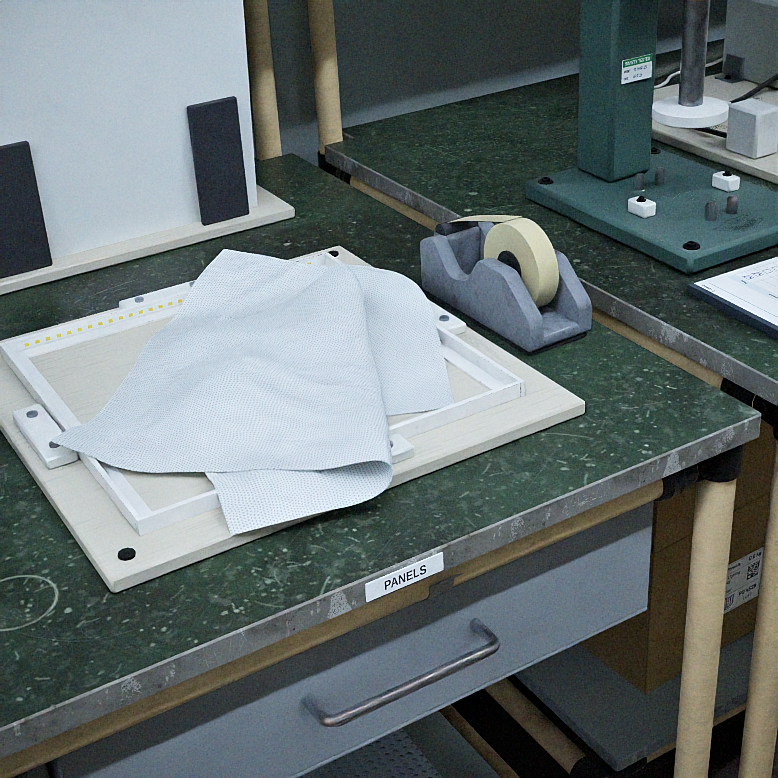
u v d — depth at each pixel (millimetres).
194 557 779
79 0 1084
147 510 811
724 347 991
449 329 999
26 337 1015
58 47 1093
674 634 1453
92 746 729
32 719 675
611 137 1232
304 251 1199
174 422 878
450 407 885
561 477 845
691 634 998
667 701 1455
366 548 788
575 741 1654
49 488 844
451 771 1380
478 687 890
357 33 1524
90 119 1139
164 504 820
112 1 1099
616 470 849
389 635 822
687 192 1225
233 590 758
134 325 1047
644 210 1169
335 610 759
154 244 1205
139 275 1170
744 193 1215
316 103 1466
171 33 1141
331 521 815
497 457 870
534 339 985
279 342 964
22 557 798
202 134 1195
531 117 1516
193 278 1158
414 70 1586
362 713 790
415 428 875
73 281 1166
